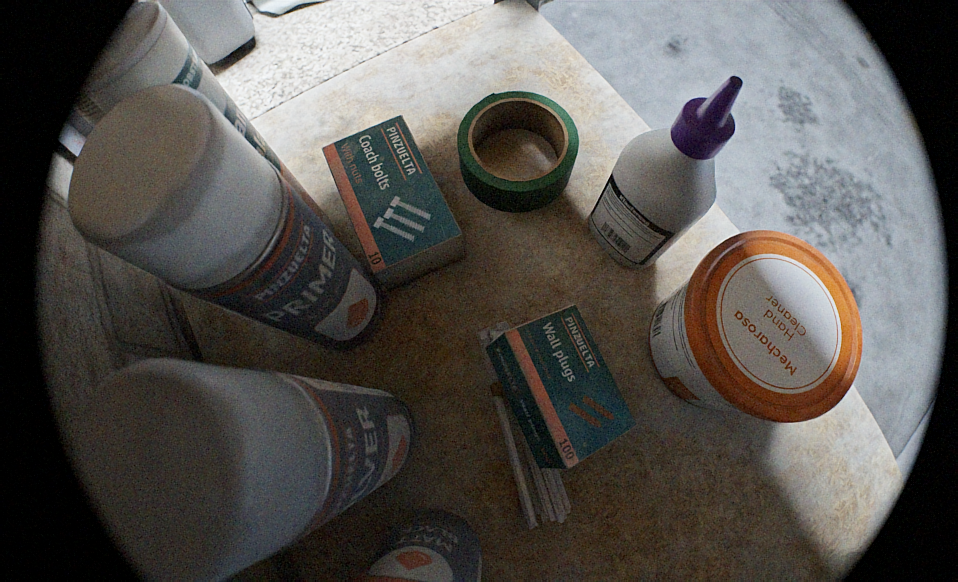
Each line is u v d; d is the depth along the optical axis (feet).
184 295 1.043
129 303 0.855
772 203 4.670
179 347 0.966
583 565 0.856
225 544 0.268
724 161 4.839
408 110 1.213
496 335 0.971
